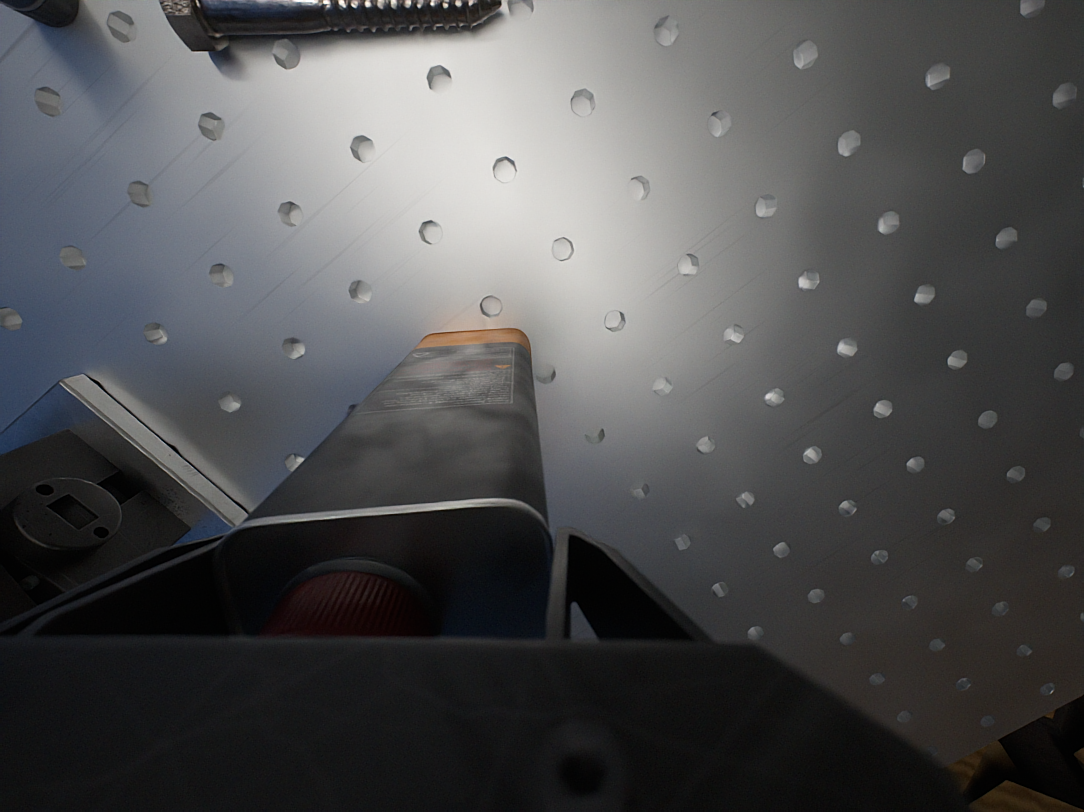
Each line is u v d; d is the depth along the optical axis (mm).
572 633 339
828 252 270
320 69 230
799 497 317
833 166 257
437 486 97
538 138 244
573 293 268
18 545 205
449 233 255
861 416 302
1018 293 284
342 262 256
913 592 346
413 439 121
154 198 242
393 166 244
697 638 67
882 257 273
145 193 252
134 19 220
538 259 262
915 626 356
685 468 305
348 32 226
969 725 389
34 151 233
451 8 211
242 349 267
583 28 231
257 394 275
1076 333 294
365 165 243
